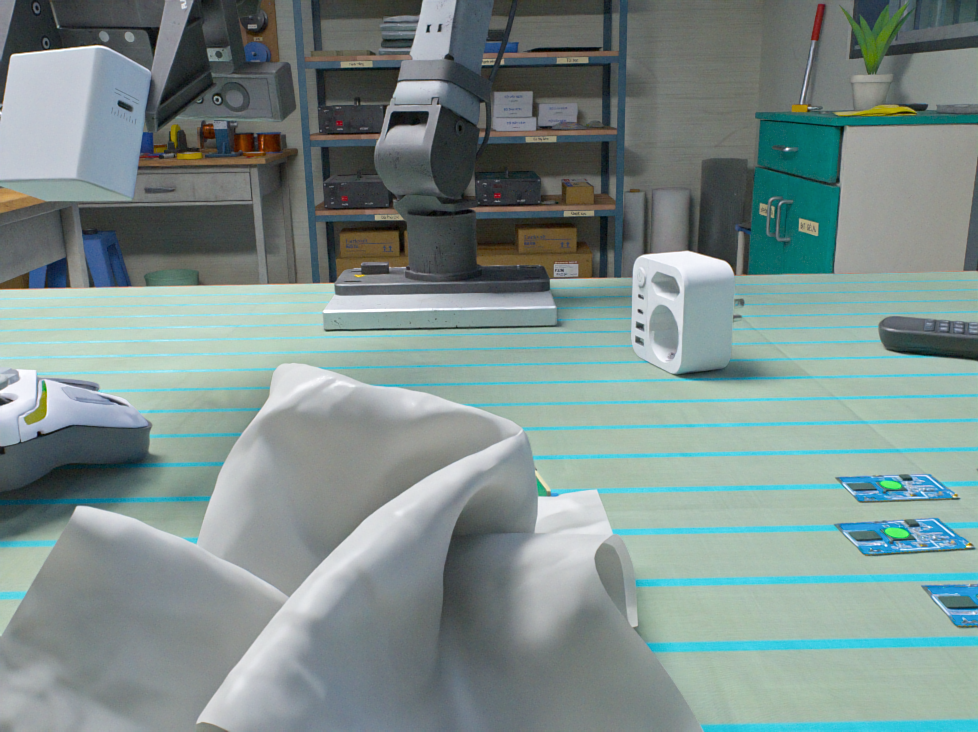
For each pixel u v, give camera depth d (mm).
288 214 4033
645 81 3968
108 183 425
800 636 320
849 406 550
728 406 554
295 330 753
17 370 468
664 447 492
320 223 4121
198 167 3445
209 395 592
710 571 365
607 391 586
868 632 322
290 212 4041
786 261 2399
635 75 3960
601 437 508
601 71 3954
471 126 788
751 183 4094
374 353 682
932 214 2100
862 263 2129
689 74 3962
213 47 507
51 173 421
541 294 788
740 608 338
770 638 319
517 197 3674
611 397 574
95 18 501
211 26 505
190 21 474
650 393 580
